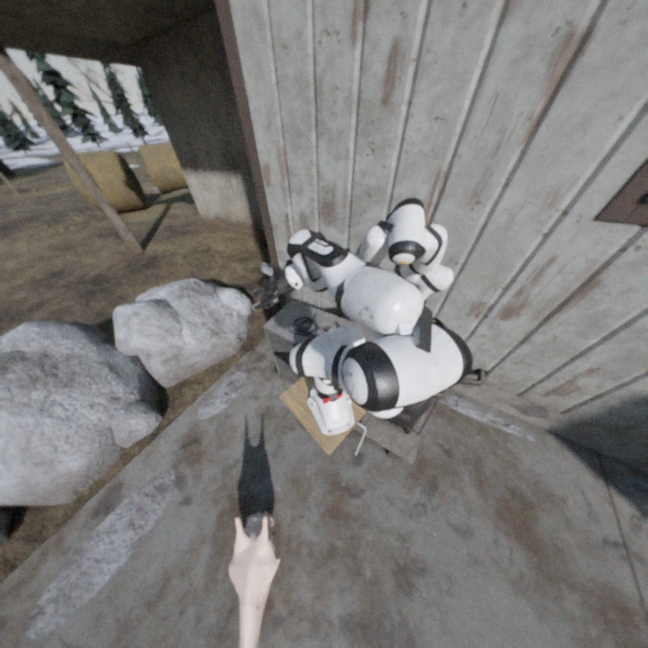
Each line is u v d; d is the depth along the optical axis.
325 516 1.147
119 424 1.365
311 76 0.917
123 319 1.593
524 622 0.881
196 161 3.756
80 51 2.865
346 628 0.888
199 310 1.865
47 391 1.203
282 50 0.912
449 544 1.052
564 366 1.104
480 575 0.977
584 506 1.134
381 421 1.370
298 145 1.123
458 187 0.884
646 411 1.029
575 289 0.893
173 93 3.142
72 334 1.471
